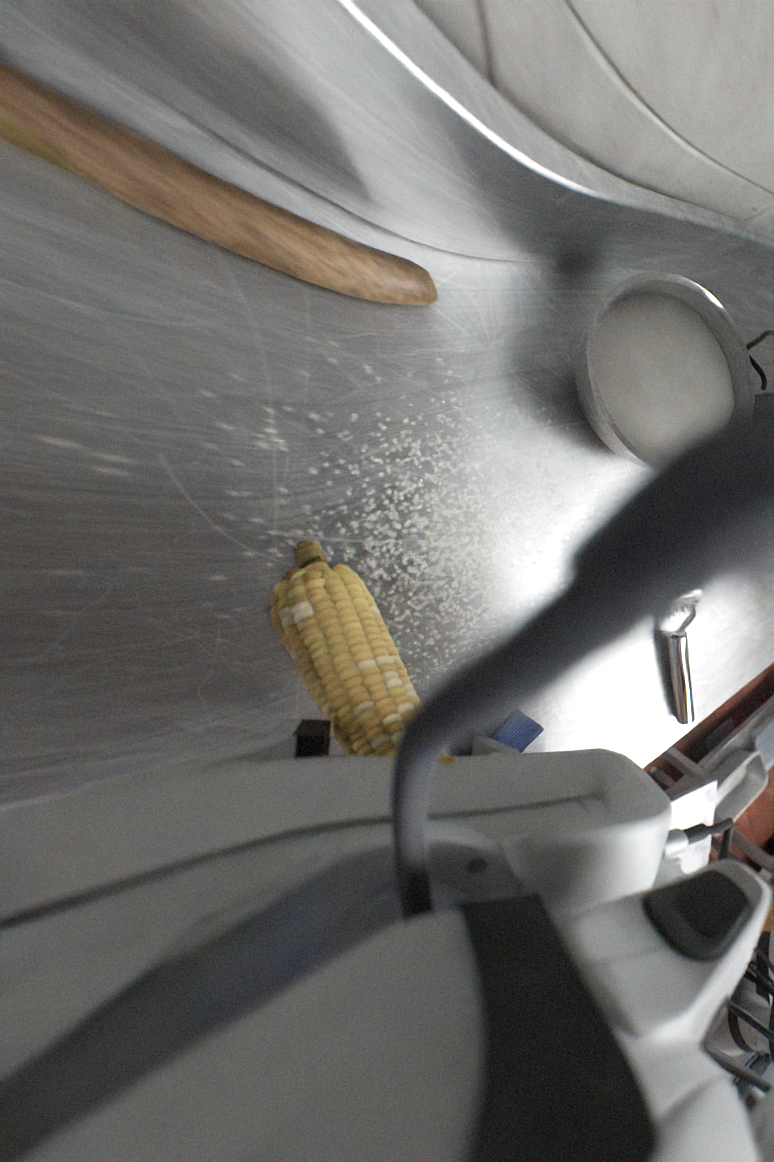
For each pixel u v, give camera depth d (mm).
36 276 121
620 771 157
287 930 51
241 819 61
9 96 114
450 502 232
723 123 152
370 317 158
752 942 86
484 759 127
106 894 52
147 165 121
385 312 161
